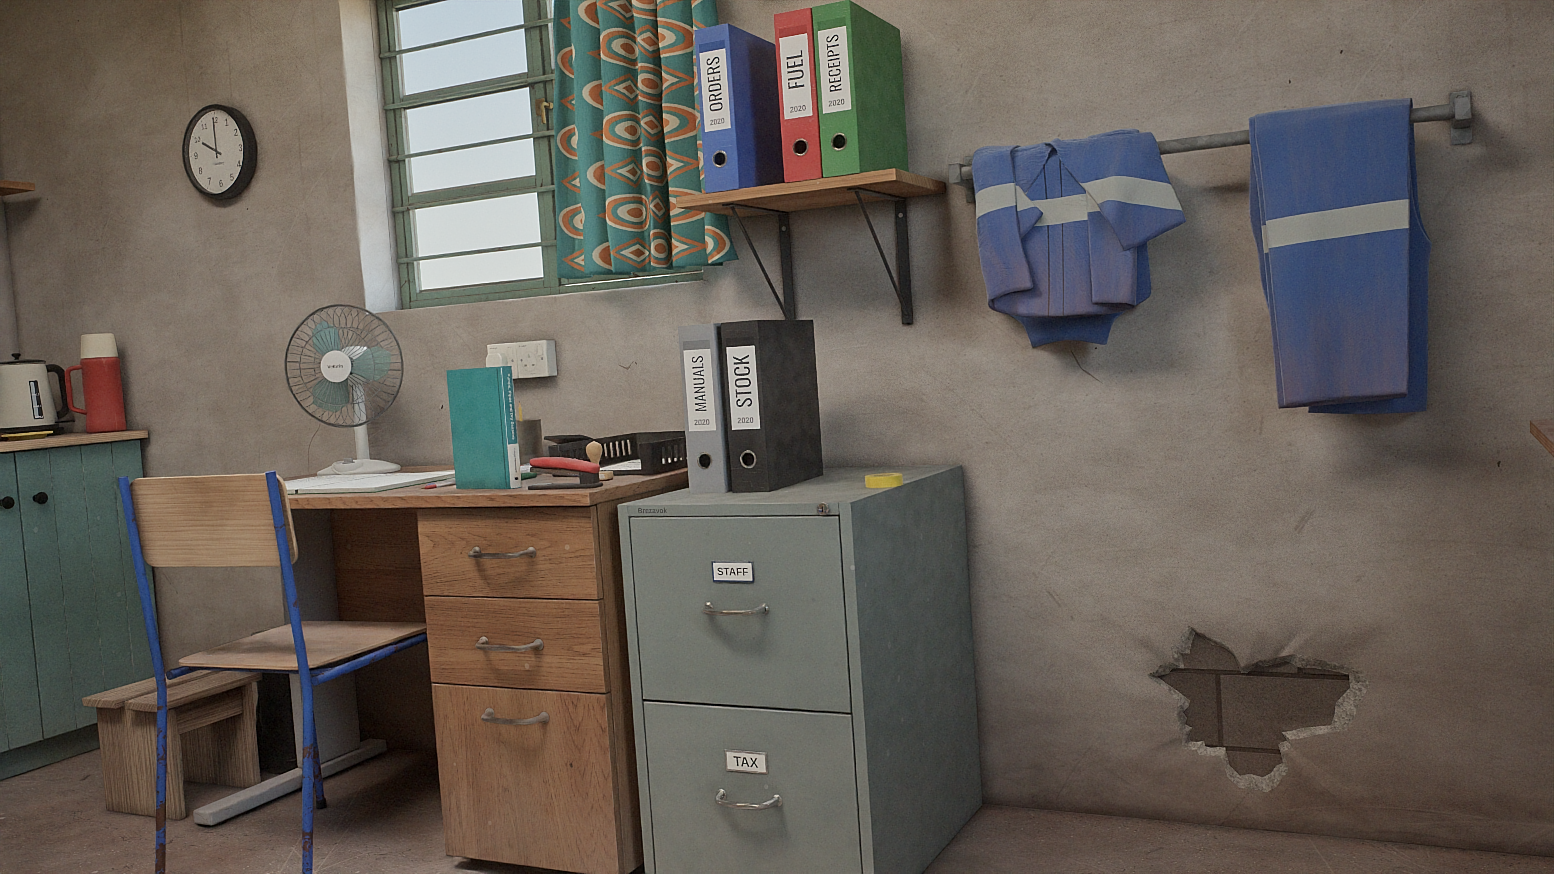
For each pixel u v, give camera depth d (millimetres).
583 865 2444
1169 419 2529
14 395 3690
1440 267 2306
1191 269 2488
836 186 2474
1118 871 2371
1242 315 2455
